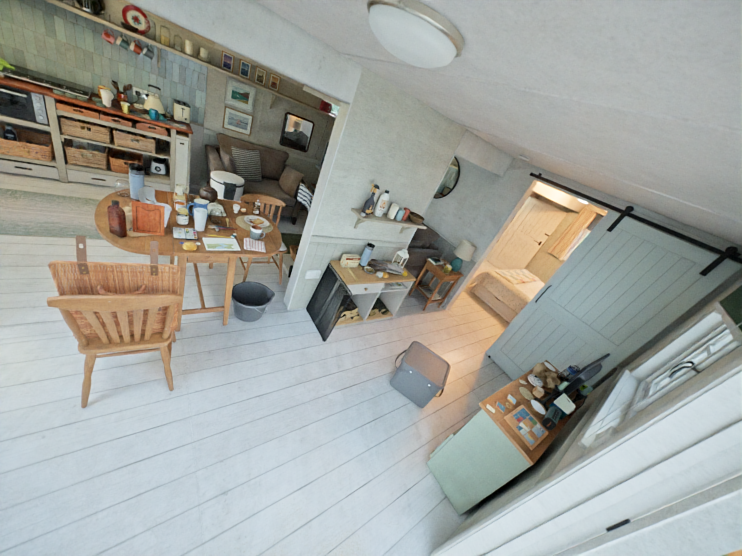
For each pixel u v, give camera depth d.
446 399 2.473
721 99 0.454
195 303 2.293
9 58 2.647
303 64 1.511
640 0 0.337
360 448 1.820
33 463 1.219
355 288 2.430
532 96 0.822
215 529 1.263
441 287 3.904
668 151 0.788
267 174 4.169
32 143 2.894
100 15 2.773
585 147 1.177
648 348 2.281
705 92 0.454
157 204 1.712
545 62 0.600
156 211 1.610
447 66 0.939
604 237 2.444
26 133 2.871
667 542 0.756
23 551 1.029
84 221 2.585
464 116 1.825
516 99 0.953
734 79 0.396
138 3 1.096
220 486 1.394
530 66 0.652
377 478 1.707
